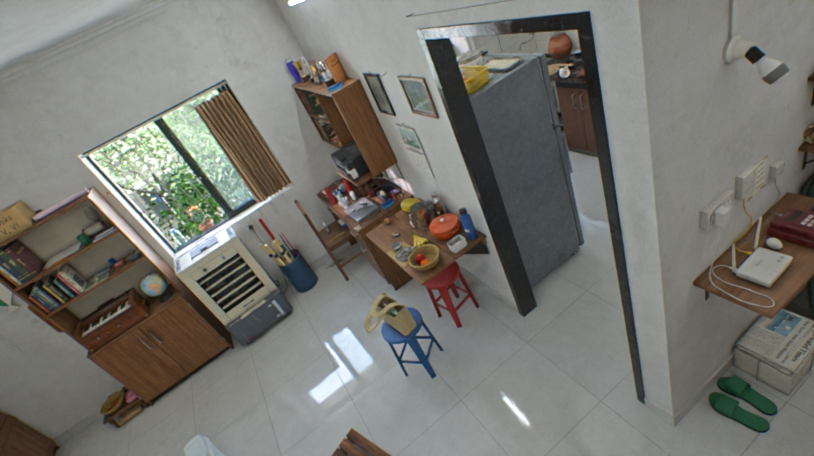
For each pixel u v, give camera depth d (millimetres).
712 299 1887
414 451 2584
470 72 2562
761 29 1367
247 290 3935
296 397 3293
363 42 2598
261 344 3980
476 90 2423
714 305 1921
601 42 1212
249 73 3714
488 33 1581
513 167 2686
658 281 1613
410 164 3194
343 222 4202
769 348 2095
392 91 2668
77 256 3528
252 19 3590
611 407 2348
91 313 3607
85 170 3369
